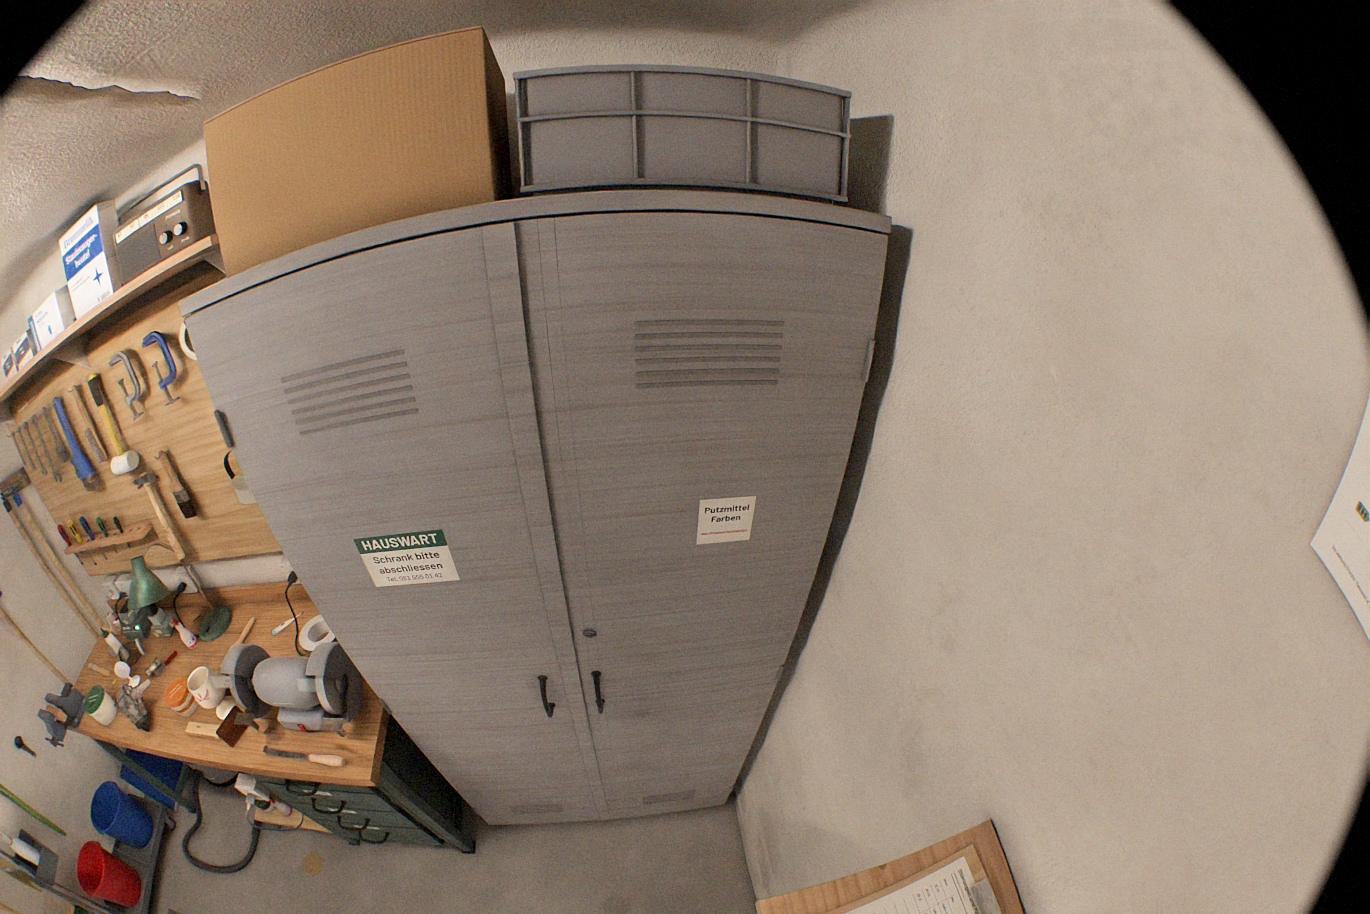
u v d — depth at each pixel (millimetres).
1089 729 280
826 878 852
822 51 443
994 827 391
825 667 901
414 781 1262
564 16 427
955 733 493
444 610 791
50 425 672
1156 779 188
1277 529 95
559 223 428
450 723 1048
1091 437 279
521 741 1130
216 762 875
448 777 1268
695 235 449
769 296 502
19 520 868
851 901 362
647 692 1023
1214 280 104
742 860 1490
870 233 446
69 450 775
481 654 880
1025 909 301
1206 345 134
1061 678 325
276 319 435
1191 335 146
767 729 1276
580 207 417
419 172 404
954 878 352
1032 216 263
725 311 513
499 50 514
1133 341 207
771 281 489
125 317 653
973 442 444
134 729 886
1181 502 187
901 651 636
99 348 640
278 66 321
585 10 409
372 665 879
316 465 578
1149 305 178
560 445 612
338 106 316
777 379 577
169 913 1001
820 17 366
